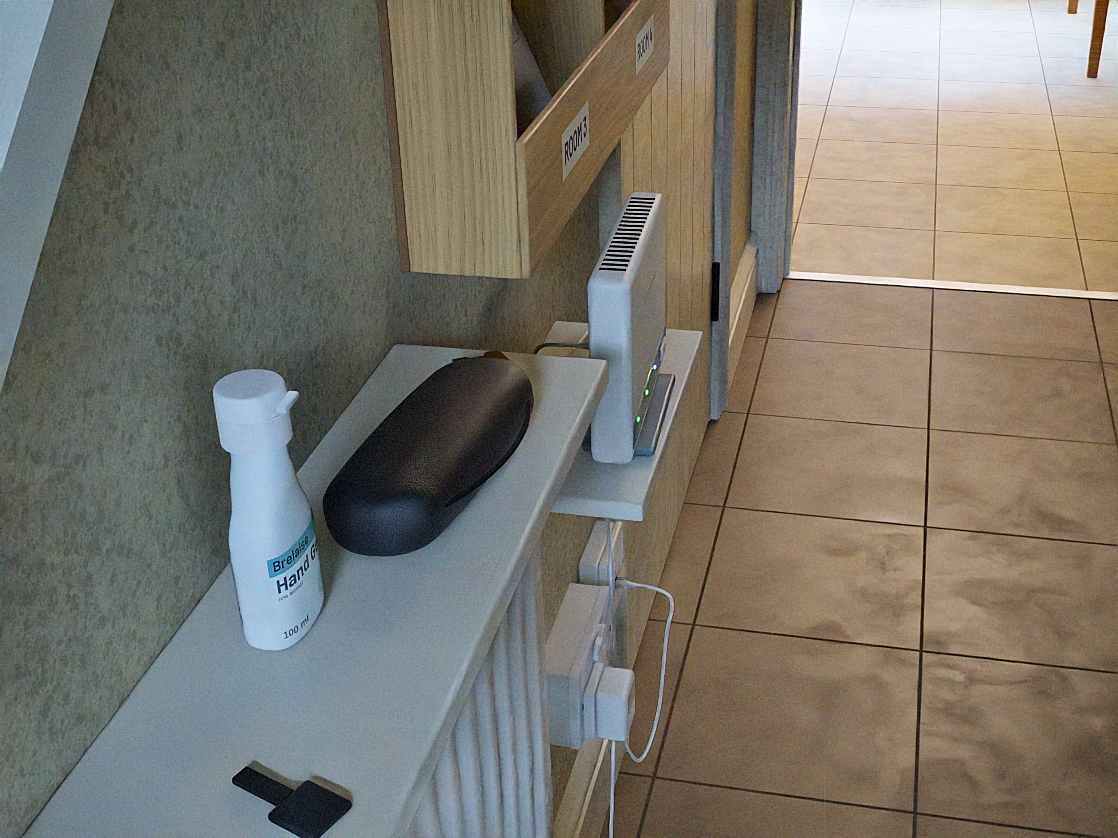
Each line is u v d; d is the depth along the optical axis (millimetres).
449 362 825
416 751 540
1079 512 2143
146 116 551
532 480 708
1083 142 3631
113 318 541
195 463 617
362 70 764
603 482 1012
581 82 916
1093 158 3523
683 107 1853
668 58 1230
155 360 575
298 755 540
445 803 726
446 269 843
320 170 721
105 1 489
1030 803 1623
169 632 606
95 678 550
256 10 635
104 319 535
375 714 559
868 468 2275
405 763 534
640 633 1881
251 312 658
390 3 772
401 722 554
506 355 830
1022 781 1654
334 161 738
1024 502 2173
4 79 452
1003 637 1889
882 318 2756
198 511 623
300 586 590
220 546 647
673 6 1712
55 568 517
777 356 2629
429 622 610
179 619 614
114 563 557
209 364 622
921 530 2116
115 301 541
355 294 783
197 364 611
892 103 3967
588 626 1346
